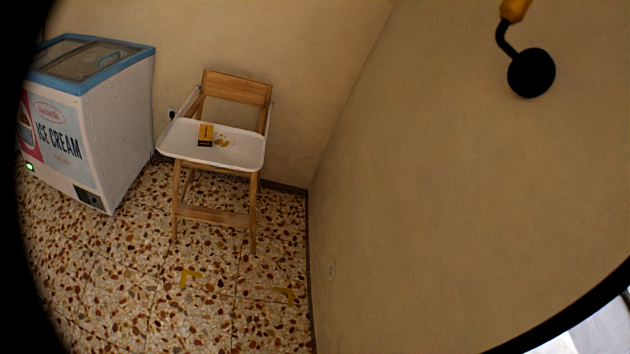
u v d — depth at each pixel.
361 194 0.889
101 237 0.692
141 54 0.767
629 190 0.172
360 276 0.733
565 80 0.282
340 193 1.107
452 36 0.594
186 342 0.662
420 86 0.695
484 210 0.391
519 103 0.366
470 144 0.462
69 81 0.352
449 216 0.466
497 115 0.410
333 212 1.134
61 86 0.323
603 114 0.219
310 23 1.103
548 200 0.283
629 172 0.175
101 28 0.632
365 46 1.249
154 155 1.309
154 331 0.595
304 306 1.157
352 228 0.886
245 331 0.879
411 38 0.834
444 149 0.533
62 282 0.336
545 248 0.266
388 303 0.559
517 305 0.273
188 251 1.029
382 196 0.742
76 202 0.658
